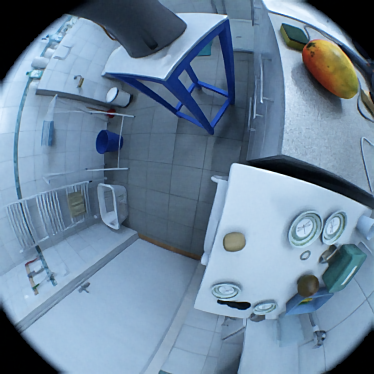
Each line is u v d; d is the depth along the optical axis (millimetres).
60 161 838
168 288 947
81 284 656
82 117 922
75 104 751
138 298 771
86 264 818
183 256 1407
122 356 238
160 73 233
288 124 173
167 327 575
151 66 231
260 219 246
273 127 272
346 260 136
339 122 120
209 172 1101
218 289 320
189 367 245
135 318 583
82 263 810
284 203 222
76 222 1110
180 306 717
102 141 1190
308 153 173
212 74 838
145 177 1313
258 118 508
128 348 320
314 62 63
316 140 159
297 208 214
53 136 659
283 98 166
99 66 643
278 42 100
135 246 1407
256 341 248
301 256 228
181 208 1271
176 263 1280
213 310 377
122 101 1046
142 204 1417
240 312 342
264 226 246
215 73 827
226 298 313
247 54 654
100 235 1294
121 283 862
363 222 120
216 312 377
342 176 149
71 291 529
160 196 1311
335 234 177
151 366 211
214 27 144
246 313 336
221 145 1012
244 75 759
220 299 313
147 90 530
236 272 296
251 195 240
